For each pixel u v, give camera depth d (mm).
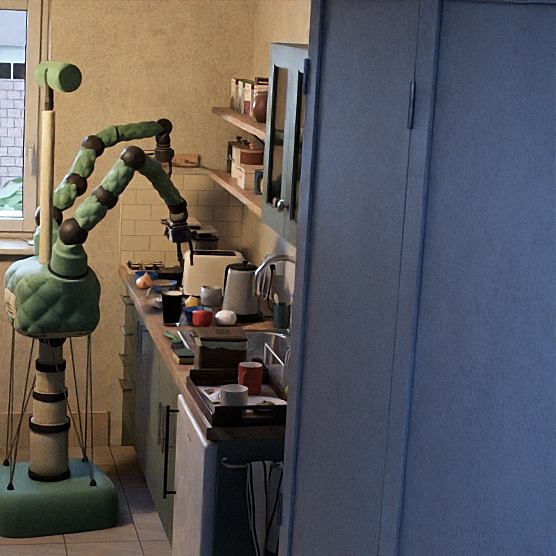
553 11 1533
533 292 1587
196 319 5298
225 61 6328
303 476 2652
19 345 6404
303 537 2648
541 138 1566
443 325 1885
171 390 5038
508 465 1656
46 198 5360
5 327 6369
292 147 4257
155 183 5351
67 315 5345
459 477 1820
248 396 4403
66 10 6110
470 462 1781
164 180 5353
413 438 2007
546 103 1553
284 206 4305
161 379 5293
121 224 6376
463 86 1813
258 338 5284
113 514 5592
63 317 5339
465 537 1795
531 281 1593
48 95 5283
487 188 1729
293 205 4281
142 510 5802
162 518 5254
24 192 6431
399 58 2081
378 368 2152
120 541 5458
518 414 1627
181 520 4548
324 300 2506
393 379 2077
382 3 2167
